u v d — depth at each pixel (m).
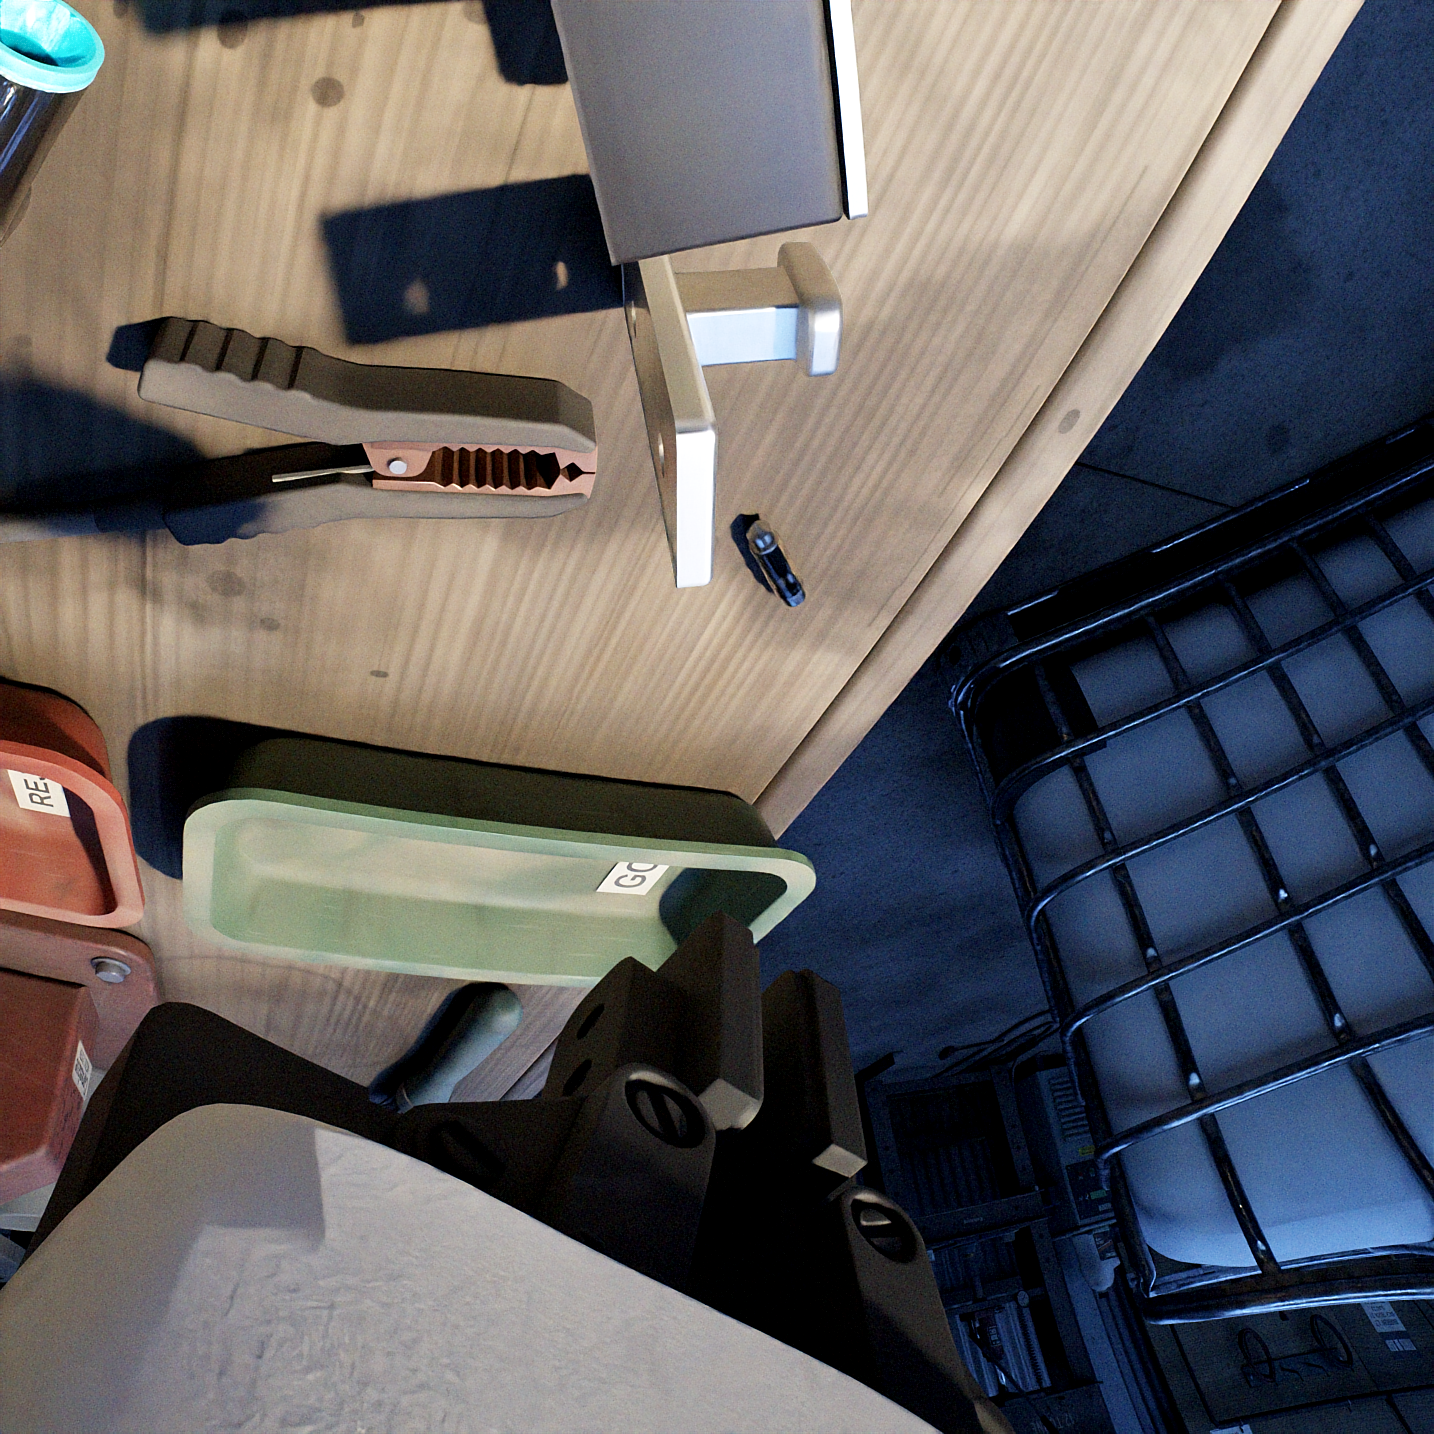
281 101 0.172
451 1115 0.073
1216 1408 3.452
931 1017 3.448
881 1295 0.072
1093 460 1.541
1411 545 1.448
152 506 0.219
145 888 0.365
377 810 0.274
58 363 0.203
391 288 0.202
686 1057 0.099
